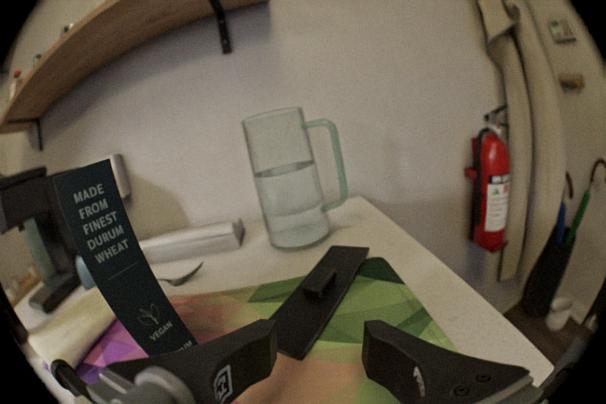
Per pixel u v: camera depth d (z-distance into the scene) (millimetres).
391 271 244
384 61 478
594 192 394
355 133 513
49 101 347
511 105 481
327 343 168
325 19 441
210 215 524
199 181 502
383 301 202
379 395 106
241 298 253
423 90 503
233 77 456
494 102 529
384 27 455
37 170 245
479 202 513
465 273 670
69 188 68
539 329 534
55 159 425
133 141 459
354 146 520
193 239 388
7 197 147
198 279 314
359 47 465
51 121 394
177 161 485
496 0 373
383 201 560
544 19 379
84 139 433
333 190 540
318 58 464
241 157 500
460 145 548
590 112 340
